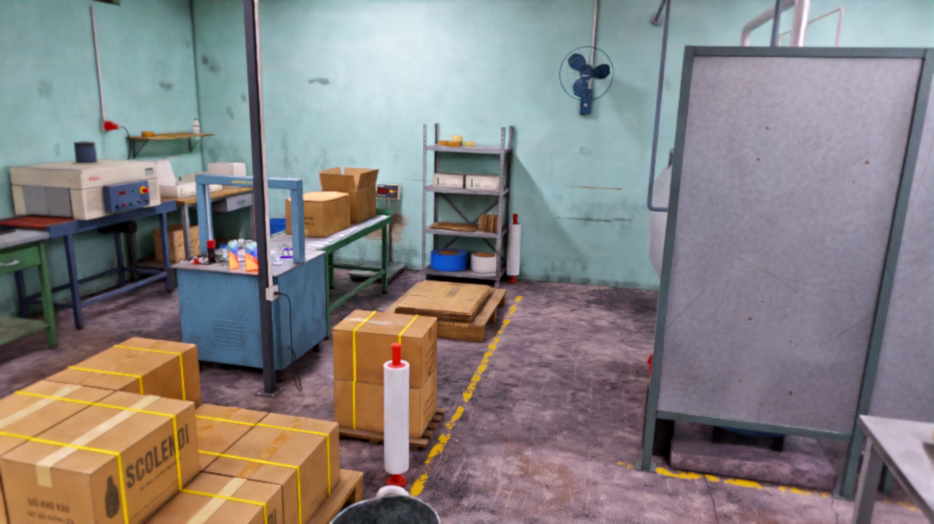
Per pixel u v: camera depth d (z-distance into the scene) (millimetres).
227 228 7067
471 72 6082
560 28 5813
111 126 5531
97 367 2477
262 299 3651
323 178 5272
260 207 3520
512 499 2840
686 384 2964
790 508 2829
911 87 2493
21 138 4820
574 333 4936
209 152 6903
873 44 5293
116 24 5629
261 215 3529
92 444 1934
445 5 5995
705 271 2828
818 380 2826
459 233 6028
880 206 2613
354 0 6177
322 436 2545
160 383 2520
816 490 2970
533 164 6149
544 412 3653
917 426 1906
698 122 2696
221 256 4125
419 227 6557
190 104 6683
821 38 5367
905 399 2762
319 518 2472
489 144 6200
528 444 3304
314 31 6336
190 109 6689
